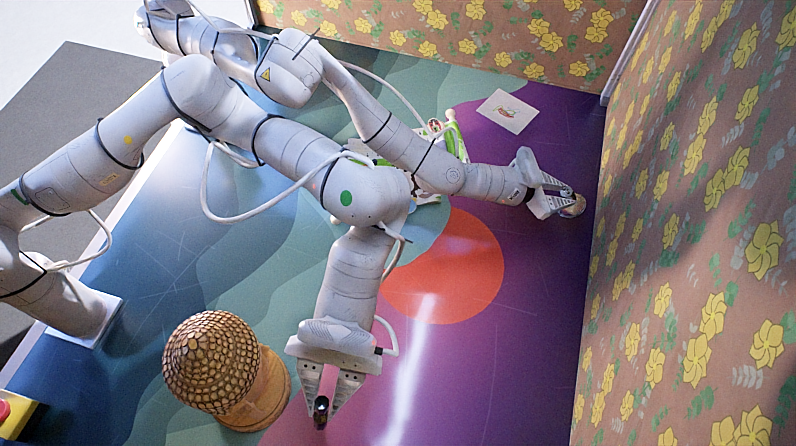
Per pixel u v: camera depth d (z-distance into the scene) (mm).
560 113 1280
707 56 717
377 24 1334
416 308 1011
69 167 680
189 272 1053
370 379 939
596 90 1304
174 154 1214
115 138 672
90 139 679
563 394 924
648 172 839
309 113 1282
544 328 989
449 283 1039
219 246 1084
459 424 898
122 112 677
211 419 903
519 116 1274
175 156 1211
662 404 580
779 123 492
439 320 998
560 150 1218
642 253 769
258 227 1109
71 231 1934
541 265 1060
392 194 556
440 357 960
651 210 779
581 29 1171
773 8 563
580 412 866
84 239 1916
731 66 631
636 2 1080
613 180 1044
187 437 888
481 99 1306
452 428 895
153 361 957
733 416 444
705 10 772
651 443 582
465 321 997
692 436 501
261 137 632
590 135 1242
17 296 794
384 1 1267
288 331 987
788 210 443
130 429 895
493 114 1278
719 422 462
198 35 857
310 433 891
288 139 602
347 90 797
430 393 926
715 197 583
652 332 659
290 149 597
